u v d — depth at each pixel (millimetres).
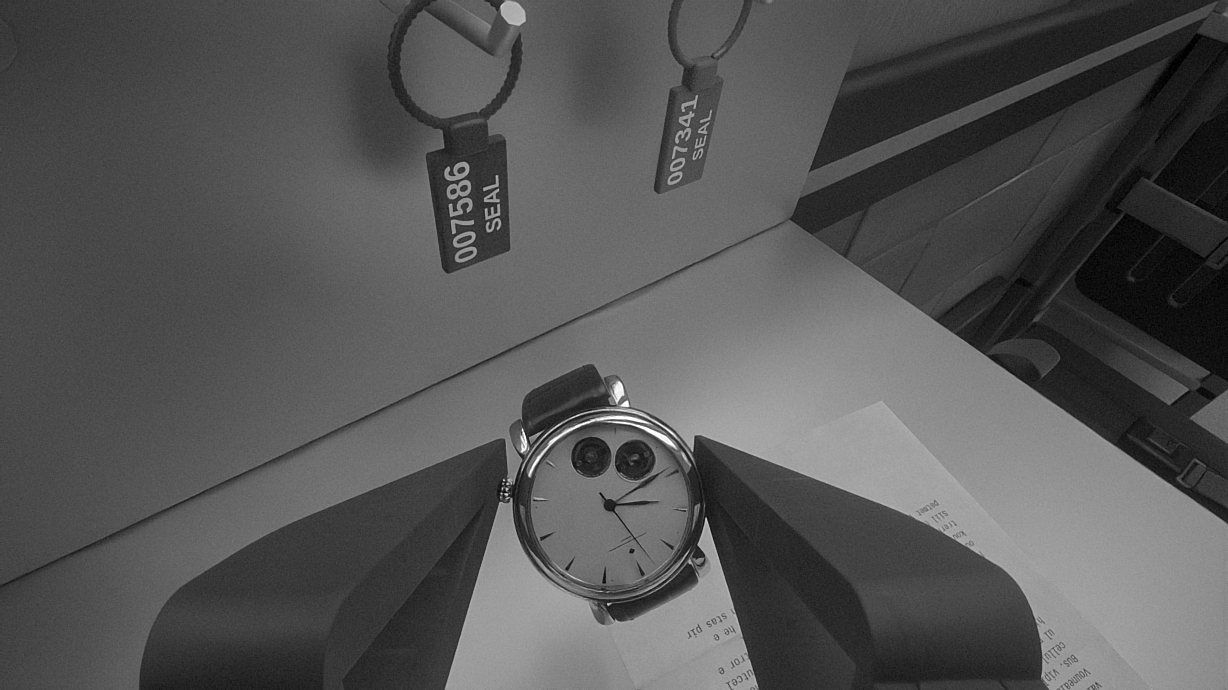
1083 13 553
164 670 64
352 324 223
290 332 209
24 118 132
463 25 139
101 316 167
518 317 282
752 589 111
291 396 227
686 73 208
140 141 147
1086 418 798
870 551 79
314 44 158
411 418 263
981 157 702
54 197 144
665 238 317
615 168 259
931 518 255
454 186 174
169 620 66
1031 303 963
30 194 141
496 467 134
